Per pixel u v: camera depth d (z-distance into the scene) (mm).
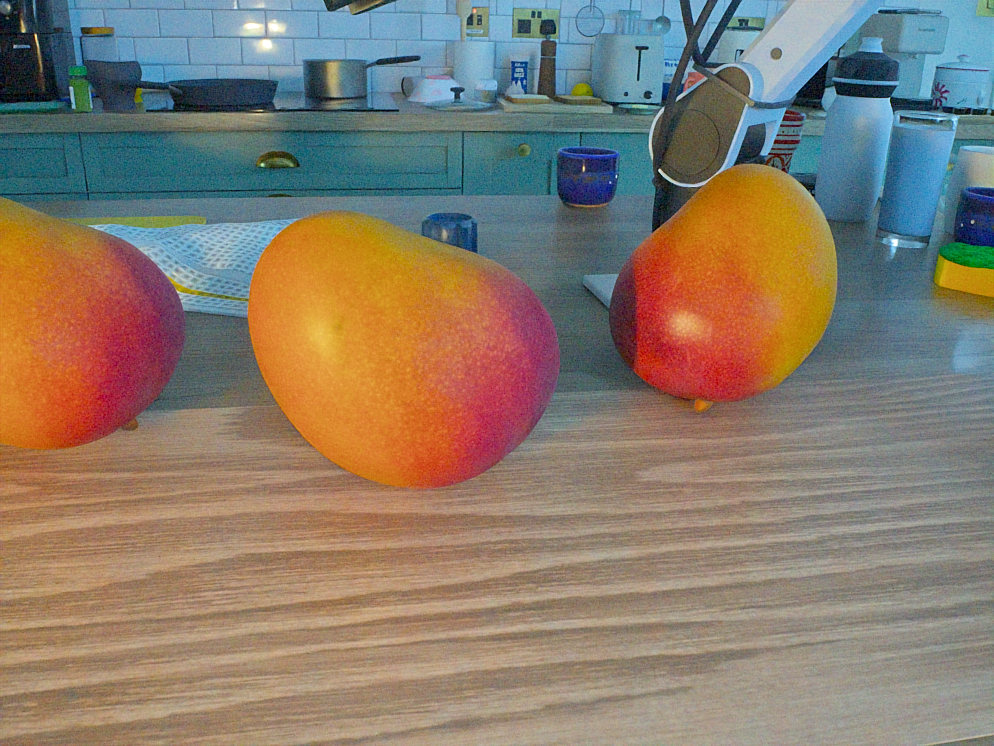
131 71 1922
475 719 263
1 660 279
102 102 2131
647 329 446
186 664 281
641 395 498
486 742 254
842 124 939
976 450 442
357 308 329
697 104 565
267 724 258
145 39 2389
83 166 1947
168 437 433
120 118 1883
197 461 411
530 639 298
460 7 2377
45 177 1939
